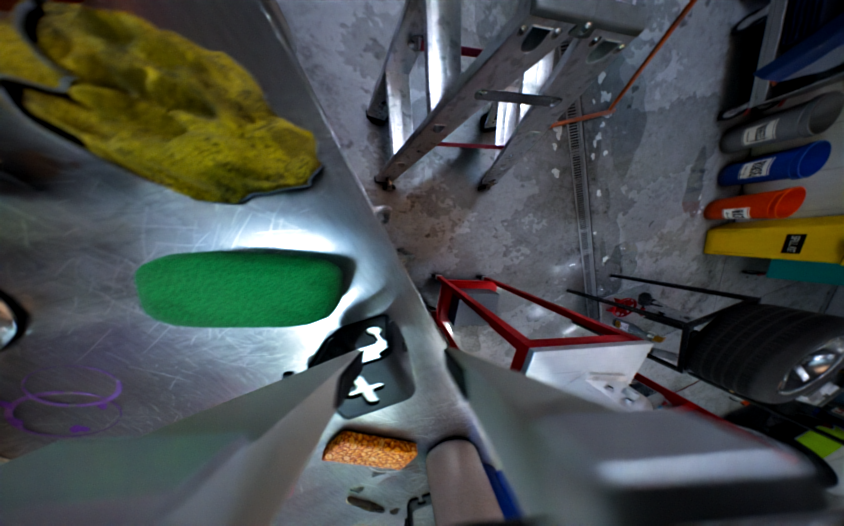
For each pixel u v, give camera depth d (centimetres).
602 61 29.0
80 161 9.8
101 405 13.9
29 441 13.7
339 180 12.4
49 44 7.4
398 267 15.1
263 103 9.7
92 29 7.2
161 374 14.1
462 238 109.7
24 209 9.9
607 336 43.9
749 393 72.2
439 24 38.2
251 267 9.6
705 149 123.7
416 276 111.6
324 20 70.7
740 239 136.1
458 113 40.1
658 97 106.1
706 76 107.8
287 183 10.9
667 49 98.7
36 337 11.8
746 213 124.9
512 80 32.0
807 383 75.9
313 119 11.1
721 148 125.0
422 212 100.4
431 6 37.1
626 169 116.7
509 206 109.2
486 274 120.9
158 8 8.7
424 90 83.6
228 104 9.0
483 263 117.9
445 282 89.4
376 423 20.2
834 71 100.4
